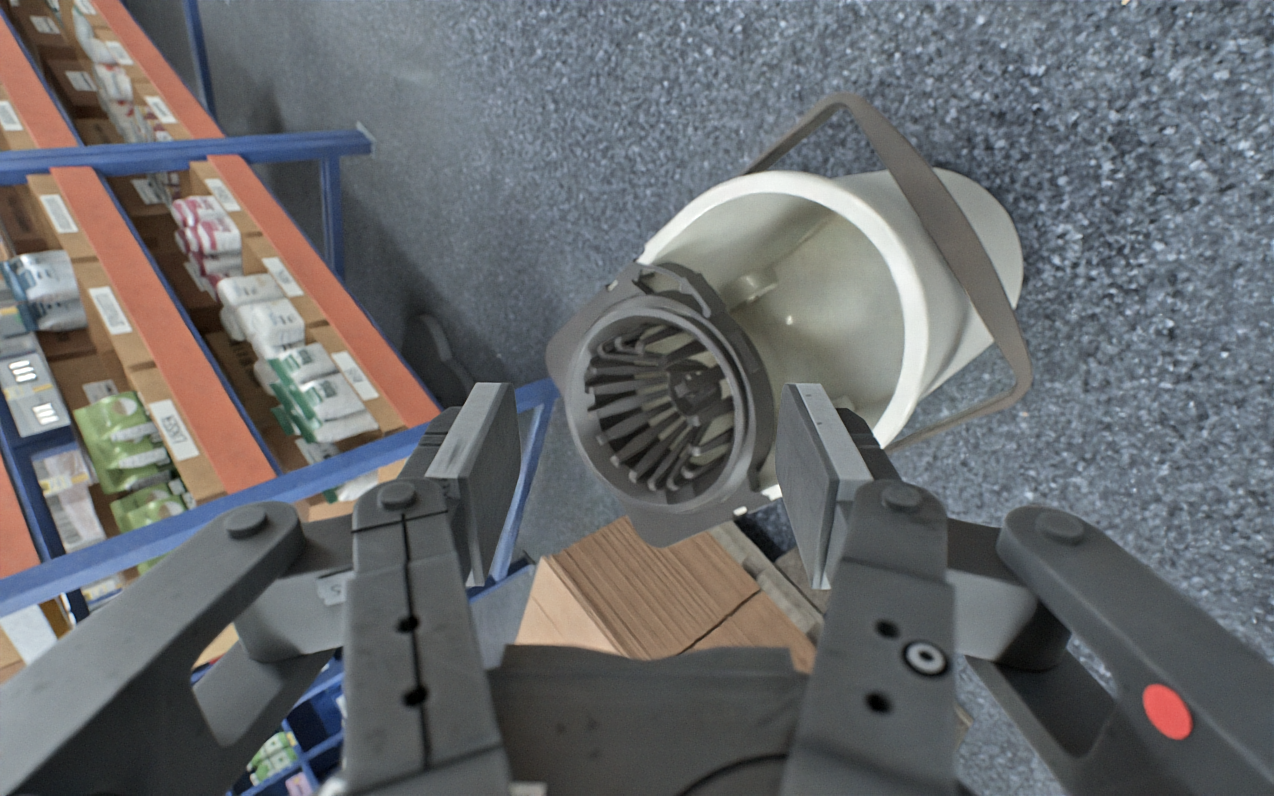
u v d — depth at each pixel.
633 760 0.057
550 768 0.057
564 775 0.056
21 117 1.858
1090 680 0.087
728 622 1.301
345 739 0.053
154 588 0.076
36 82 1.997
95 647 0.068
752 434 0.857
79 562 1.105
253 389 1.793
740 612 1.327
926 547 0.081
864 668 0.059
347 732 0.053
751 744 0.059
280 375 1.558
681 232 0.845
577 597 1.251
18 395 4.657
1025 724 0.084
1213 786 0.060
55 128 1.872
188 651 0.071
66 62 2.619
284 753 3.686
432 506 0.090
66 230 1.620
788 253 1.213
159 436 1.437
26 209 2.010
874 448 0.113
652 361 0.985
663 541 1.025
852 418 0.122
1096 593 0.074
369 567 0.079
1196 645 0.067
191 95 2.190
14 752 0.058
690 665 0.068
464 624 0.064
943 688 0.057
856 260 1.121
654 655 1.209
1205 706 0.061
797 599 1.345
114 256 1.601
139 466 1.464
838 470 0.099
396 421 1.506
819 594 1.368
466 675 0.058
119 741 0.064
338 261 2.556
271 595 0.085
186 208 1.845
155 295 1.556
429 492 0.093
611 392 1.007
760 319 1.314
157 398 1.370
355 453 1.406
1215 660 0.065
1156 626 0.069
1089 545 0.081
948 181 0.905
